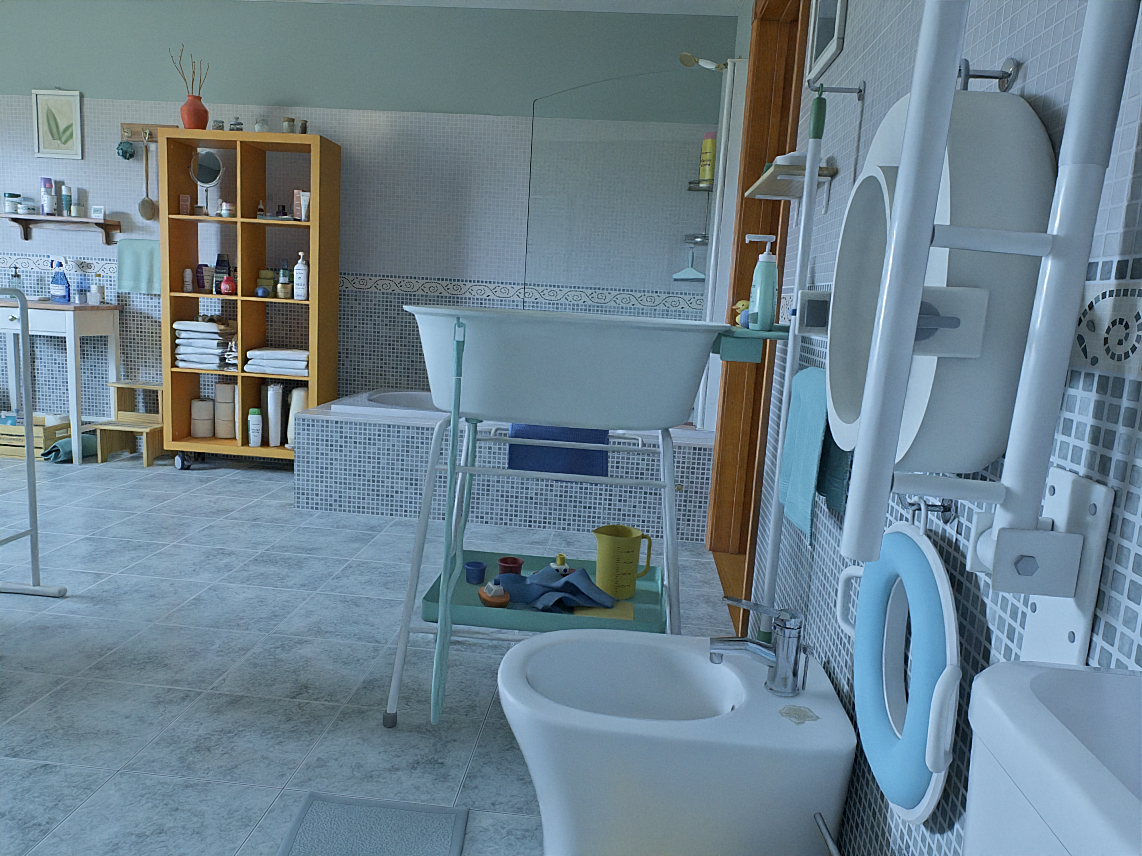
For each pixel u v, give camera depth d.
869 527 0.670
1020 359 0.723
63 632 2.243
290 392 4.408
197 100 3.981
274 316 4.352
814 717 1.204
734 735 1.140
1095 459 0.652
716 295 3.407
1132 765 0.361
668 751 1.130
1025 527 0.659
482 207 4.167
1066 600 0.665
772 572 1.595
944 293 0.700
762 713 1.207
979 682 0.450
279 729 1.824
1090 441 0.661
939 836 0.899
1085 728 0.392
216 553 2.952
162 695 1.940
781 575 1.871
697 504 3.416
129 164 4.297
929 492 0.669
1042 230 0.711
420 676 2.112
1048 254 0.636
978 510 0.860
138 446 4.535
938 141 0.622
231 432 4.299
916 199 0.629
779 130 3.056
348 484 3.541
